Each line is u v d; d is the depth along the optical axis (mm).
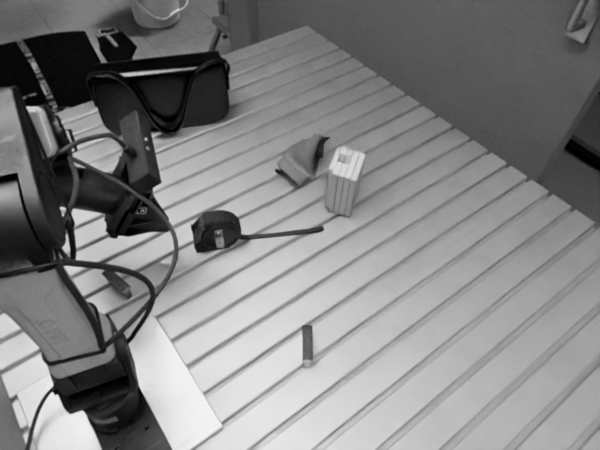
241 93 1117
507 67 1026
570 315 760
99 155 968
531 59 974
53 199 378
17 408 647
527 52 975
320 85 1158
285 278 790
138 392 642
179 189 913
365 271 803
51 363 482
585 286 796
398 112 1085
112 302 753
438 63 1172
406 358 705
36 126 501
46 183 369
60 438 613
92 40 2585
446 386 680
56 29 2645
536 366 716
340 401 662
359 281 790
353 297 784
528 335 735
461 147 1013
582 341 731
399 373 690
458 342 724
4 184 336
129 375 565
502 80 1049
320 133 1032
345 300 779
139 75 921
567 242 854
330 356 704
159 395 650
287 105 1092
